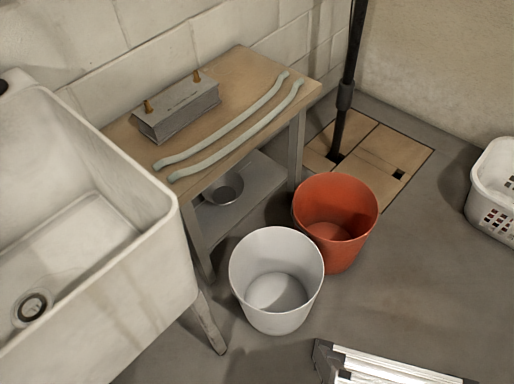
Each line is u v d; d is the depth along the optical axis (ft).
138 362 3.951
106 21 2.883
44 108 2.479
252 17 4.104
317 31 5.270
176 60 3.622
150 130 3.139
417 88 5.788
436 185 5.256
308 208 4.607
